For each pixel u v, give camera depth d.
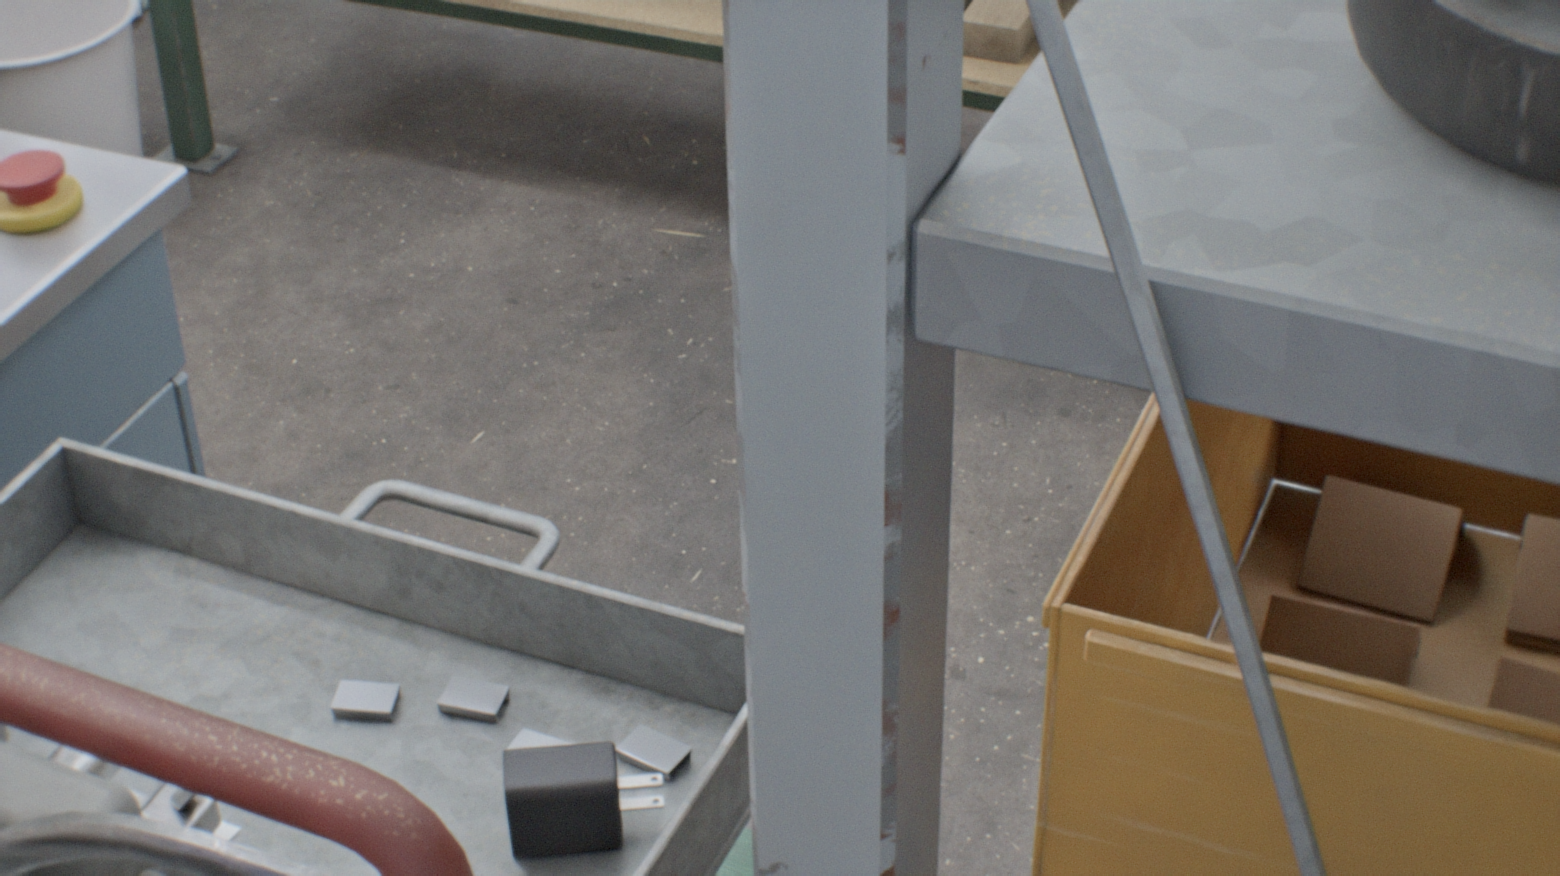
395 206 2.969
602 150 3.075
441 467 2.507
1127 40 0.543
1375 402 0.454
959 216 0.477
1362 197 0.481
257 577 1.118
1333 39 0.543
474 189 2.999
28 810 0.896
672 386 2.622
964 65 2.597
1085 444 2.515
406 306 2.772
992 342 0.484
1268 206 0.479
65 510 1.141
